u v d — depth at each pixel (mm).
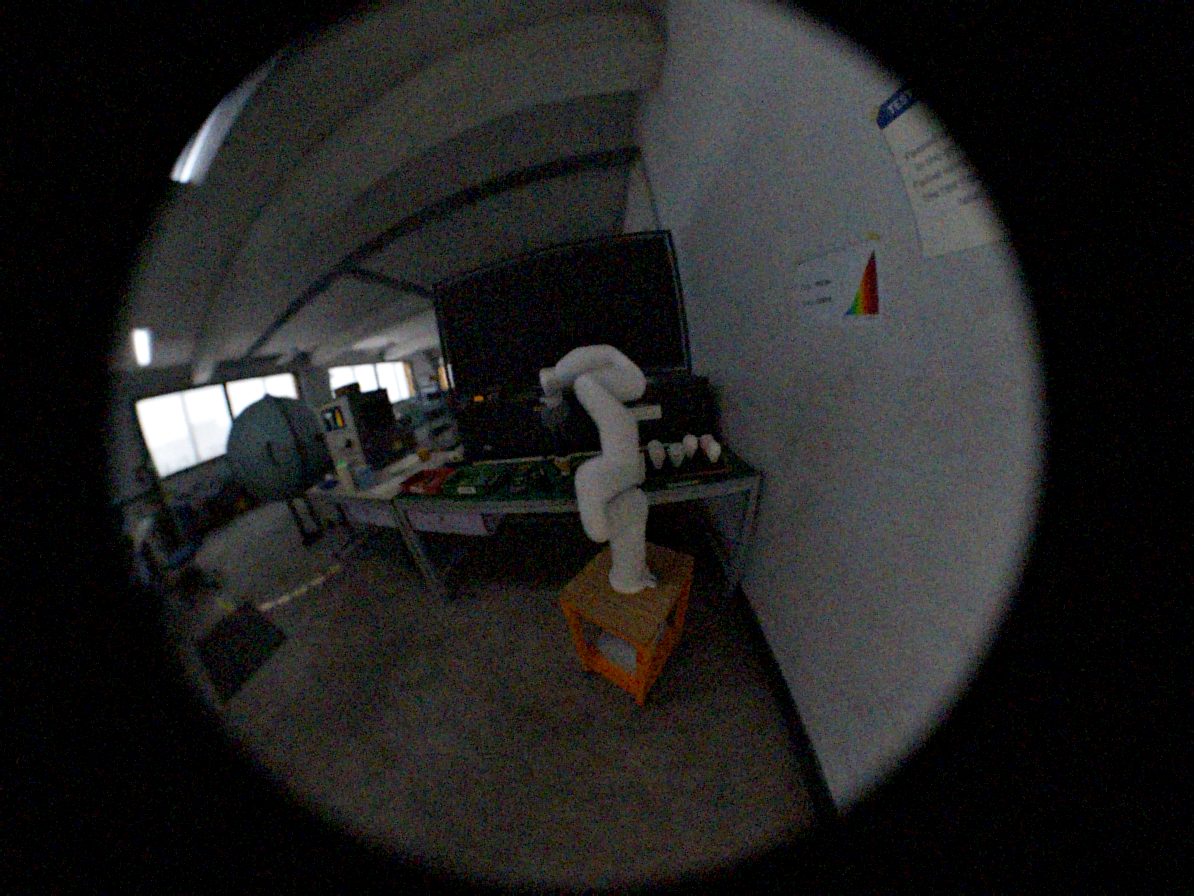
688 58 334
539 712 601
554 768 390
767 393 717
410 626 985
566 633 972
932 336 155
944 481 149
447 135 792
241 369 2705
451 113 654
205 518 1505
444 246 2579
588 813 238
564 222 2646
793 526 588
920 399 196
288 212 731
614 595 591
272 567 1218
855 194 197
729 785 234
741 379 889
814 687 316
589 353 592
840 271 312
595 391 482
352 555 1563
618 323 1339
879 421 292
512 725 546
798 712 323
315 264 1744
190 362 1495
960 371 117
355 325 4011
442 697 630
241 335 2018
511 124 1045
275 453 1115
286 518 2147
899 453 245
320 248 1556
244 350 2471
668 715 527
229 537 1494
